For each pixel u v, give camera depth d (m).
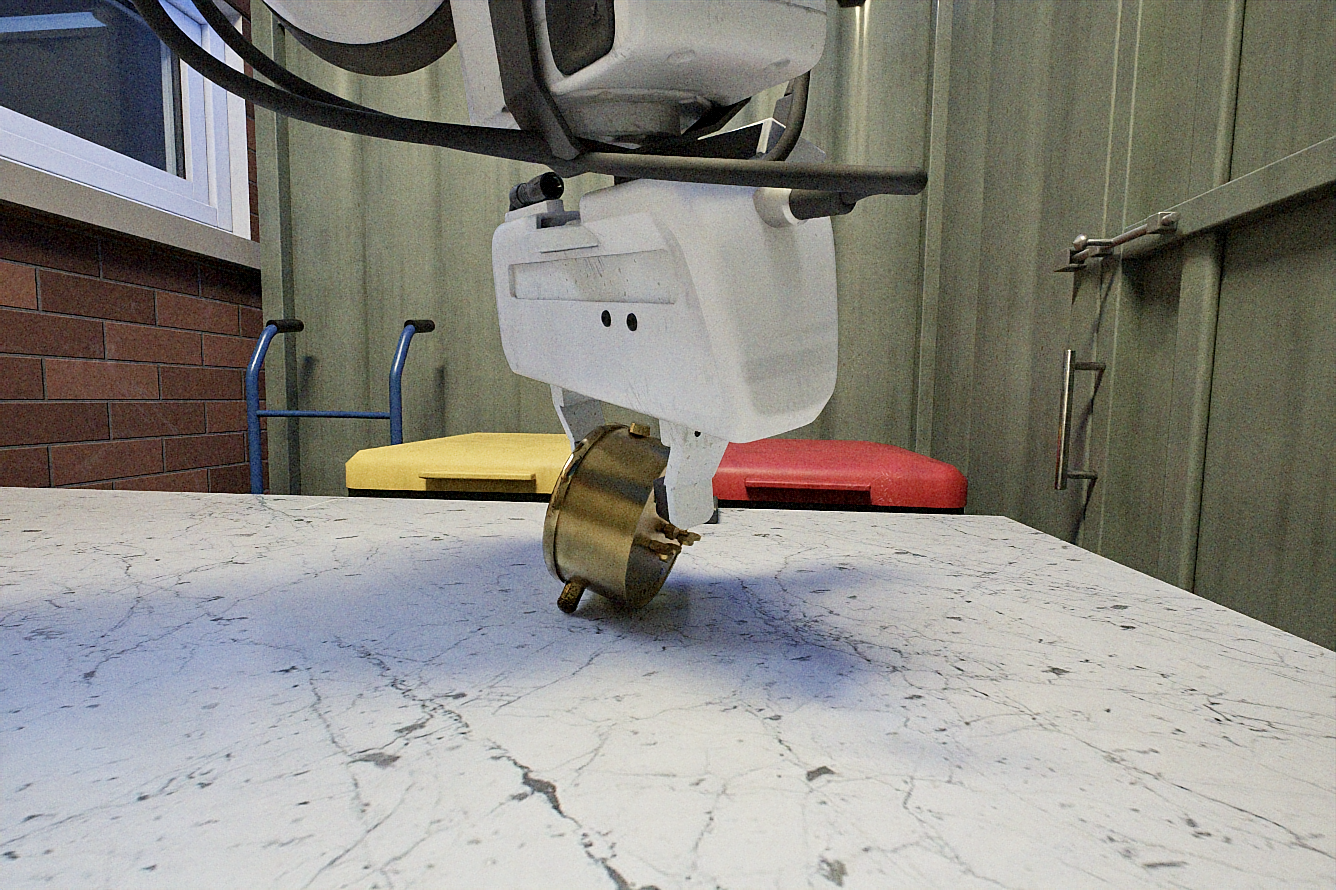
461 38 0.197
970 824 0.134
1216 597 0.569
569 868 0.120
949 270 1.318
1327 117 0.472
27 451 1.161
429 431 1.624
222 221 1.646
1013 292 1.018
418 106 1.553
